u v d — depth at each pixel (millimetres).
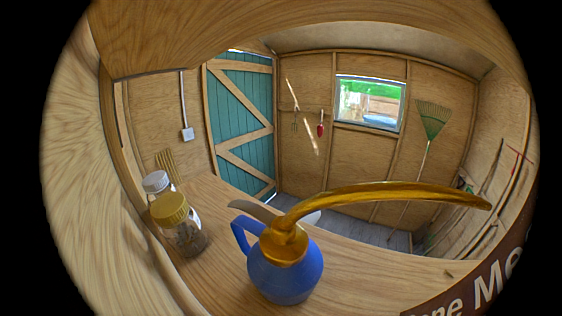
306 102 1546
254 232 110
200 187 326
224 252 177
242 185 1538
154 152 682
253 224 119
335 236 212
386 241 1280
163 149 740
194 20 79
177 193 165
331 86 1334
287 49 1330
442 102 760
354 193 55
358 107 6370
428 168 1027
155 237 232
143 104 541
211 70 892
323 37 1015
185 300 112
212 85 961
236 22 108
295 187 2091
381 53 918
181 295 116
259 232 110
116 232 64
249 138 1460
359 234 1452
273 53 1425
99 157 80
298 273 91
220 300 105
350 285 129
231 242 197
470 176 584
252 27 127
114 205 90
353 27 777
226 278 138
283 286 85
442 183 950
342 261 167
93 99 59
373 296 105
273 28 135
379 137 1254
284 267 87
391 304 85
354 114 6333
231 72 1072
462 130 686
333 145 1560
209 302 98
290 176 2066
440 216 944
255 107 1427
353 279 137
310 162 1801
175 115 769
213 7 69
